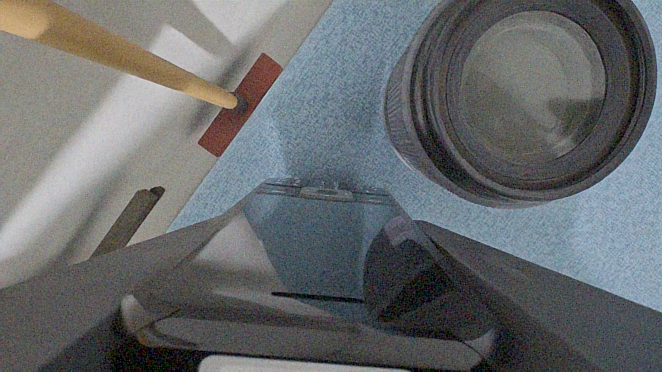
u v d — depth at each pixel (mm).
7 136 303
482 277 61
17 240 416
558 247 174
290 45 899
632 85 90
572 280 62
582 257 175
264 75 632
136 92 431
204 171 975
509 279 61
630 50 89
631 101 91
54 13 192
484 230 172
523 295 54
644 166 171
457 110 90
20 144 322
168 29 404
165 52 429
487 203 101
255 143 163
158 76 317
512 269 67
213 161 989
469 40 88
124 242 537
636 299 179
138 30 361
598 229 174
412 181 168
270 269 58
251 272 56
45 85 303
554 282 60
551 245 174
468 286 61
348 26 158
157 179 693
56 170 394
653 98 88
